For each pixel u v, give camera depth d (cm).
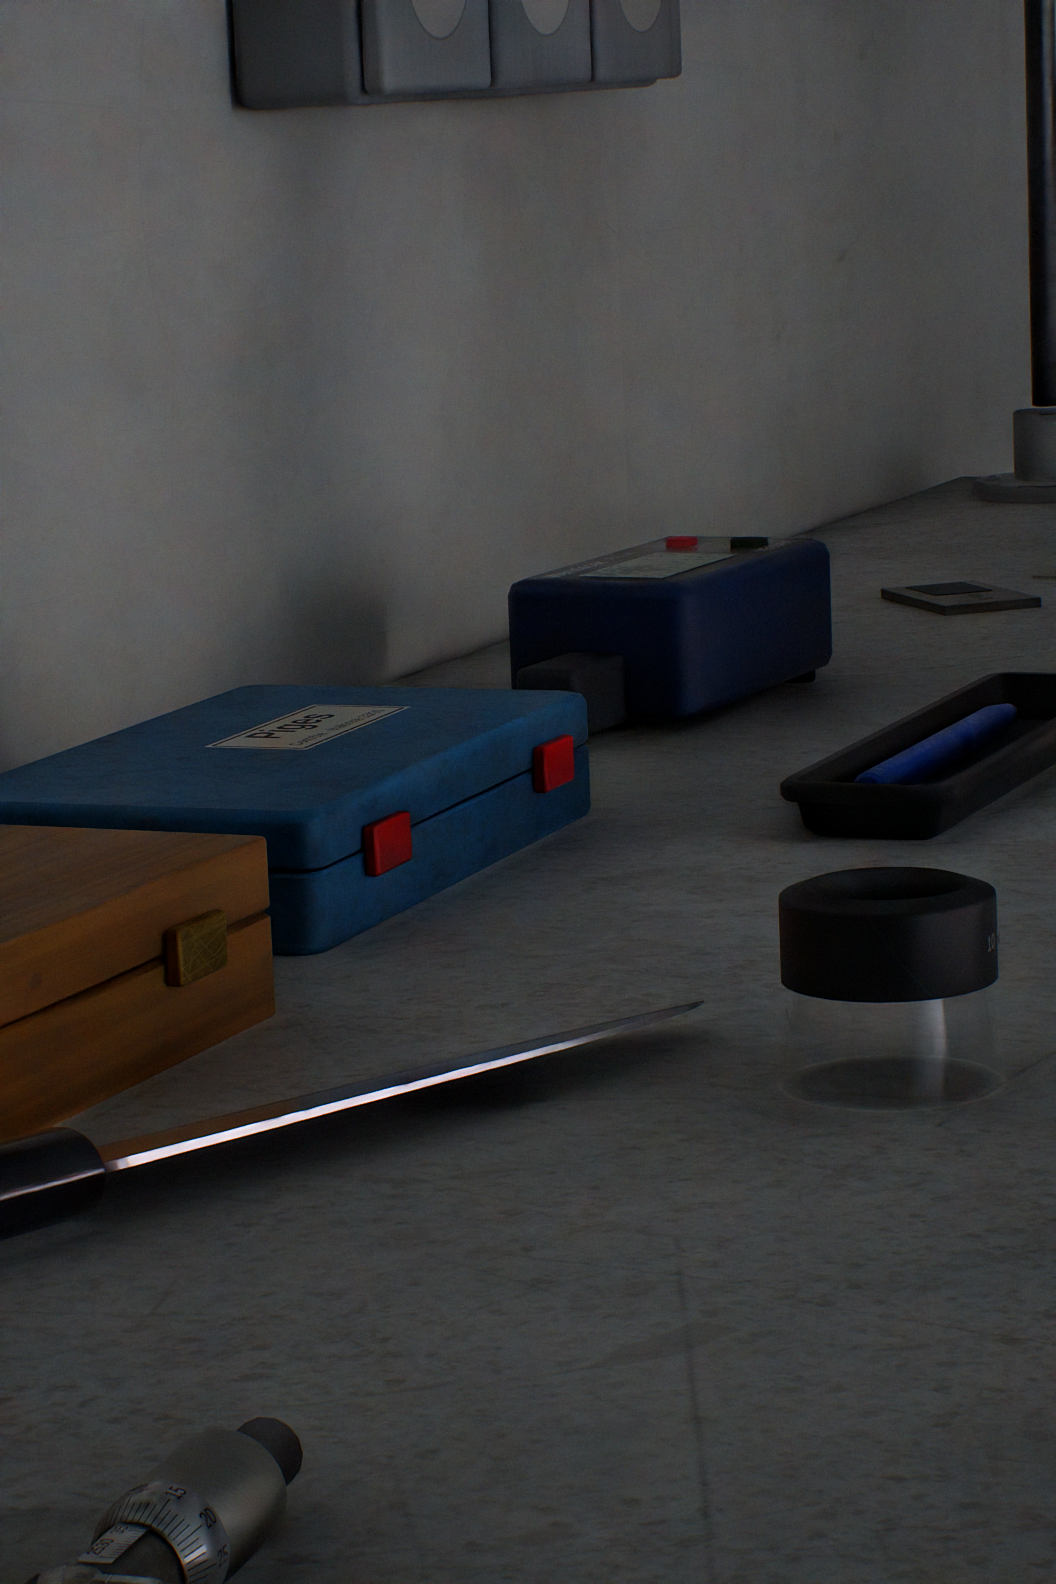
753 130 175.8
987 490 189.1
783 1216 74.9
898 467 195.3
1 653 120.1
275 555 136.0
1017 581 160.8
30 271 120.9
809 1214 75.0
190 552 130.6
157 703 128.9
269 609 135.8
